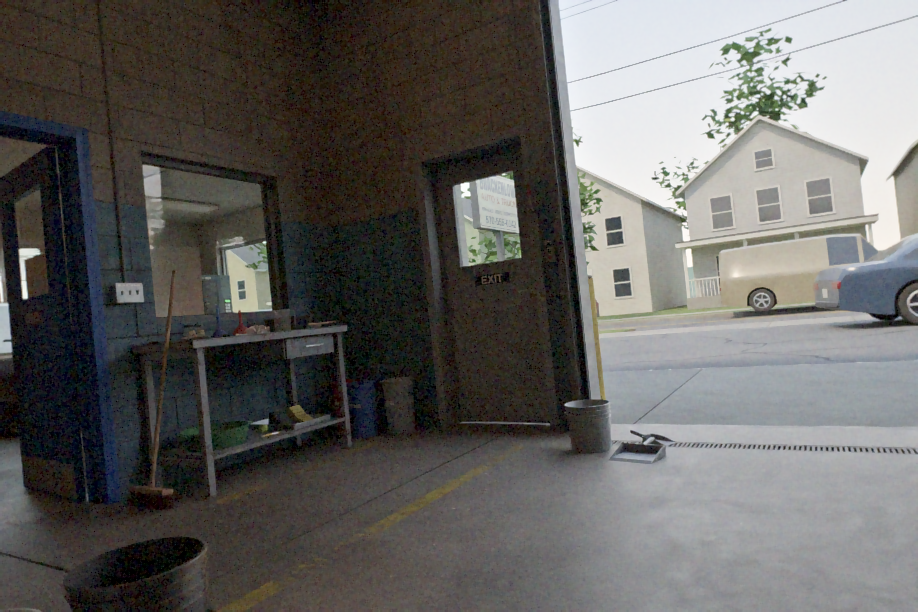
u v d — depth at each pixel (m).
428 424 4.730
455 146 4.491
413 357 4.782
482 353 4.632
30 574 2.398
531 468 3.224
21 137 3.269
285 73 4.851
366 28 4.907
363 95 4.950
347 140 5.058
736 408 4.264
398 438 4.410
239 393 4.179
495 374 4.579
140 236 3.671
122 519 3.039
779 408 4.118
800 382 5.078
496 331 4.561
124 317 3.539
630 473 2.950
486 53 4.344
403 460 3.703
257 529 2.671
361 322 5.057
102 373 3.389
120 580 1.499
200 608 1.404
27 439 3.890
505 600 1.789
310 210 4.946
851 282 9.305
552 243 4.074
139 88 3.759
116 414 3.446
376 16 4.854
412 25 4.674
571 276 4.065
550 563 2.014
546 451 3.566
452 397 4.723
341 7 5.044
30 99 3.217
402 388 4.517
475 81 4.395
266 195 4.670
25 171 3.687
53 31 3.351
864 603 1.577
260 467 3.909
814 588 1.679
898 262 9.082
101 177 3.502
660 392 5.290
